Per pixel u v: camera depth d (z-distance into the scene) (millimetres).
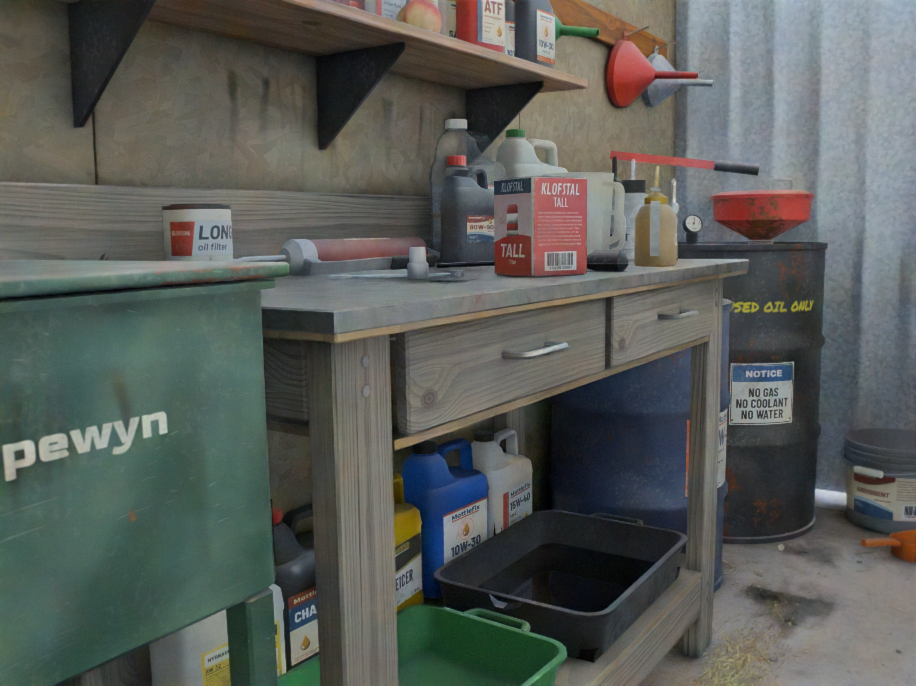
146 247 1274
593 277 1221
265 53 1487
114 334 605
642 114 2876
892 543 2366
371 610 900
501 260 1278
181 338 654
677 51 3093
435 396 954
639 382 2072
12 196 1098
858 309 2849
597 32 2129
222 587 702
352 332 788
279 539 1360
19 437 551
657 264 1533
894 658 1840
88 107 1172
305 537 1483
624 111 2753
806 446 2580
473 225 1604
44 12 1149
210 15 1266
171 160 1341
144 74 1289
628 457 2101
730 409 2507
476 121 1991
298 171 1572
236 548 713
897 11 2683
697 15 3037
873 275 2819
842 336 2895
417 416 928
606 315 1342
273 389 879
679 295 1579
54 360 568
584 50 2494
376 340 880
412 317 858
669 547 1823
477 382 1023
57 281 552
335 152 1651
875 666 1809
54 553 576
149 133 1304
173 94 1335
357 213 1663
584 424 2152
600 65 2588
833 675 1778
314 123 1598
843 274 2871
